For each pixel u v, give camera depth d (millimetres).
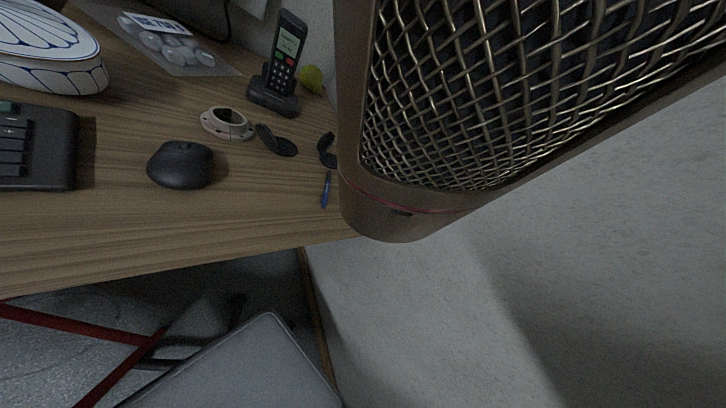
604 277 181
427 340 360
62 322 441
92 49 180
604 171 176
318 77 465
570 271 199
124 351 542
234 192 263
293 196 318
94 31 252
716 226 137
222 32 405
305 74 454
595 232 183
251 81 350
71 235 163
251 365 379
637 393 171
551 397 220
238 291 763
